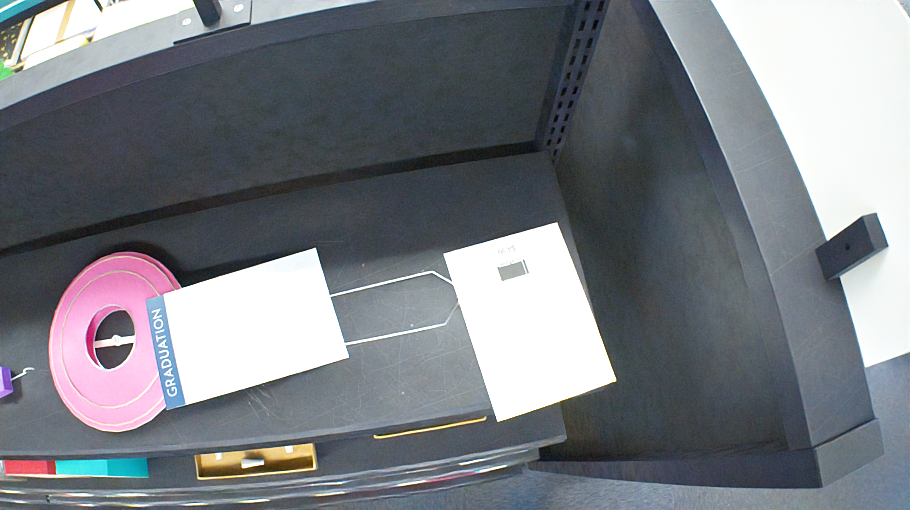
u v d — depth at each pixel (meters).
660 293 0.621
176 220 0.632
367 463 0.800
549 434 0.818
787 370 0.314
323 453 0.804
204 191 0.651
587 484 1.543
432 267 0.614
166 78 0.450
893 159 0.255
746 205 0.345
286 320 0.583
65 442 0.529
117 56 0.396
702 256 0.507
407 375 0.572
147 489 0.768
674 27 0.401
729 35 0.401
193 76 0.459
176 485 0.774
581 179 0.845
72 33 1.969
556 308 0.595
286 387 0.565
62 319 0.564
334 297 0.600
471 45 0.506
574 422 1.132
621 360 0.791
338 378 0.570
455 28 0.480
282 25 0.412
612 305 0.798
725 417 0.492
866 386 0.299
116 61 0.394
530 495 1.533
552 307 0.596
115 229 0.682
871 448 0.280
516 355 0.577
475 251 0.616
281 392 0.563
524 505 1.523
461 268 0.609
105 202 0.613
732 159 0.357
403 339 0.585
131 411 0.531
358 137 0.618
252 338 0.571
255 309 0.583
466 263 0.611
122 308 0.588
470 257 0.613
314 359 0.571
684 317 0.565
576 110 0.803
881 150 0.264
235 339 0.568
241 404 0.557
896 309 0.269
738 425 0.466
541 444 0.821
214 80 0.473
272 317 0.582
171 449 0.537
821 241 0.336
